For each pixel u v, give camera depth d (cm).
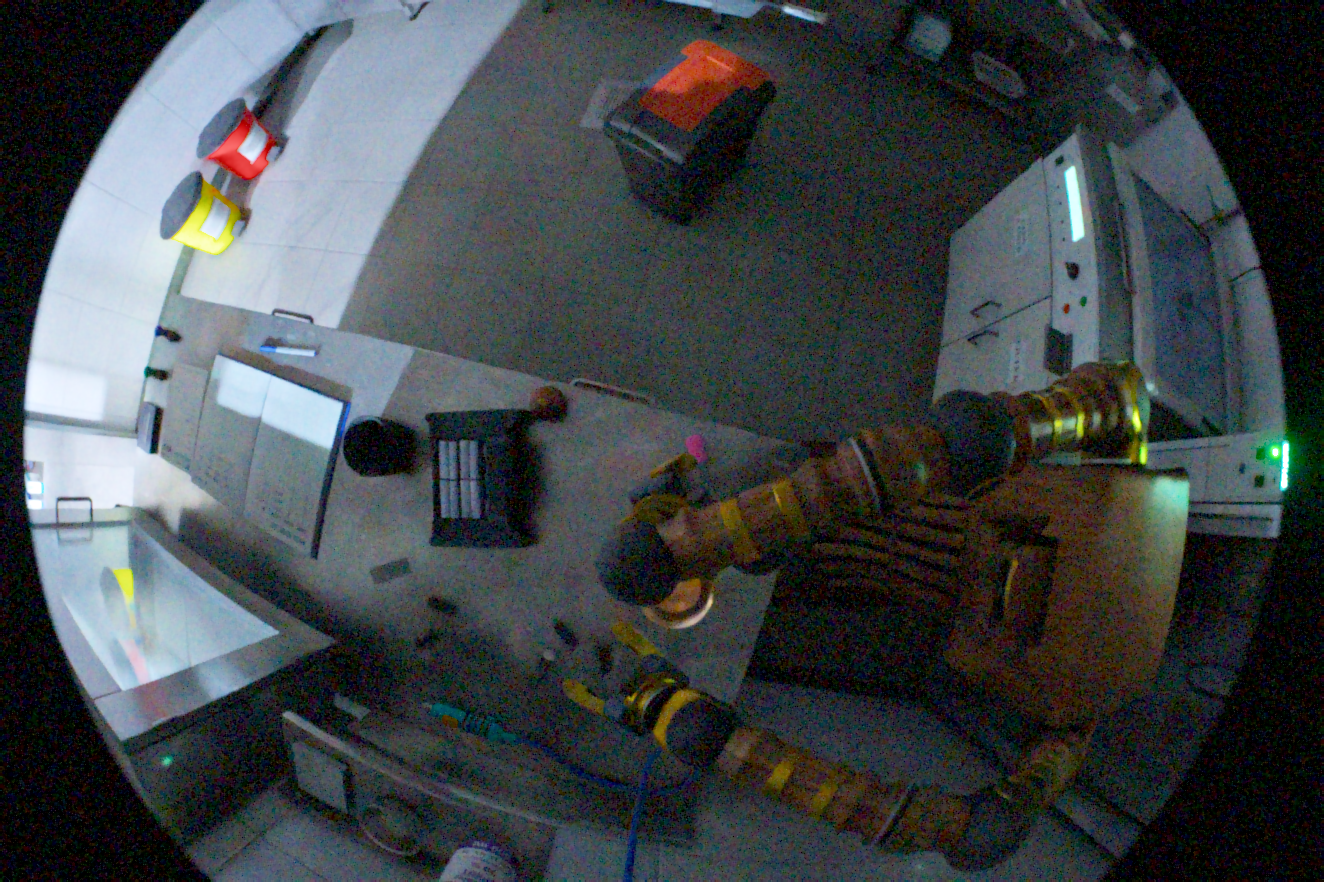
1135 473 42.1
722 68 118.2
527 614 74.2
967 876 49.8
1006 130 167.4
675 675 54.3
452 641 74.2
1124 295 72.8
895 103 168.5
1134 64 79.1
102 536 55.4
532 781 69.5
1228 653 50.6
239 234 168.1
